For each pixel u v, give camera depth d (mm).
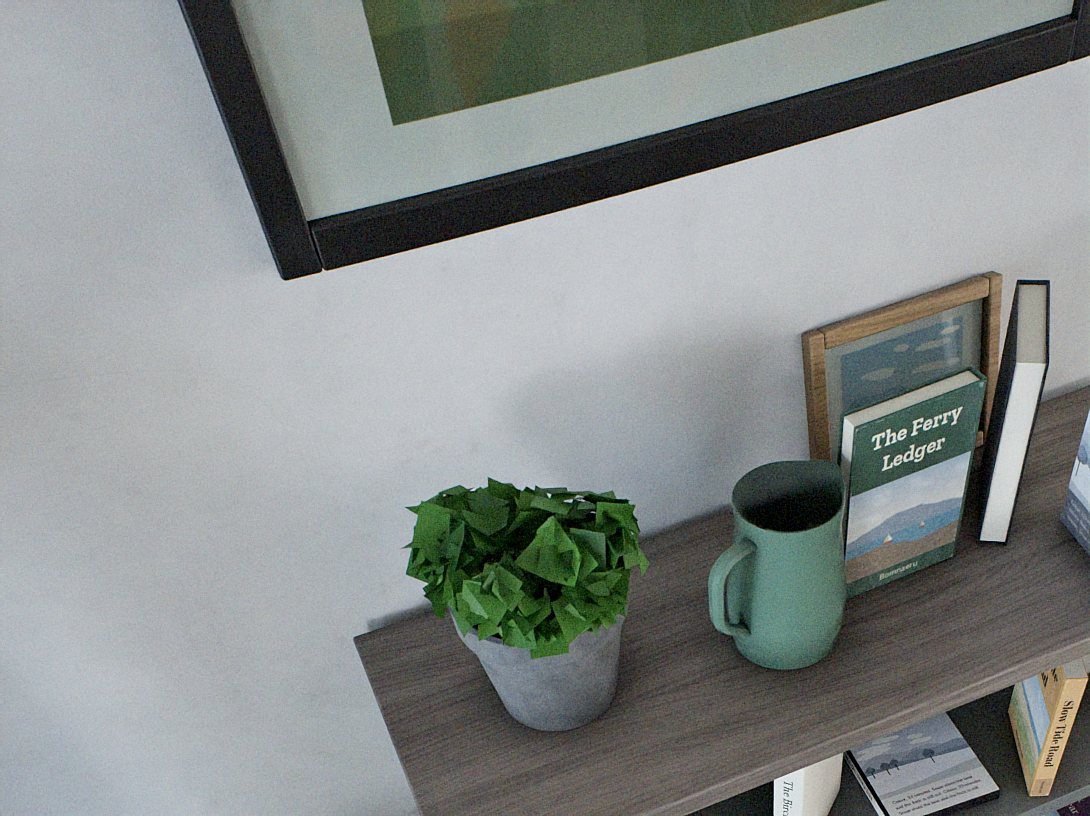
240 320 833
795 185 939
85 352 808
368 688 1129
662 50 816
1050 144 1018
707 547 1106
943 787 1242
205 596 980
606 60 805
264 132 741
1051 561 1065
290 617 1031
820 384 1057
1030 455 1164
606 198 860
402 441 952
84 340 802
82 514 888
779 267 986
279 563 986
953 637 1011
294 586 1009
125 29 697
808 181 942
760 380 1061
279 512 952
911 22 879
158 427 863
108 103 717
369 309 864
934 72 903
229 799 1159
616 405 1014
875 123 932
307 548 987
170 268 792
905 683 980
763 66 854
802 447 1142
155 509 908
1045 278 1122
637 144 845
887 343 1075
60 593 926
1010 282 1107
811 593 930
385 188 803
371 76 754
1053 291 1138
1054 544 1079
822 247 990
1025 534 1090
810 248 986
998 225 1054
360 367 893
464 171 816
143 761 1080
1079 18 926
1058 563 1062
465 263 870
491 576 801
